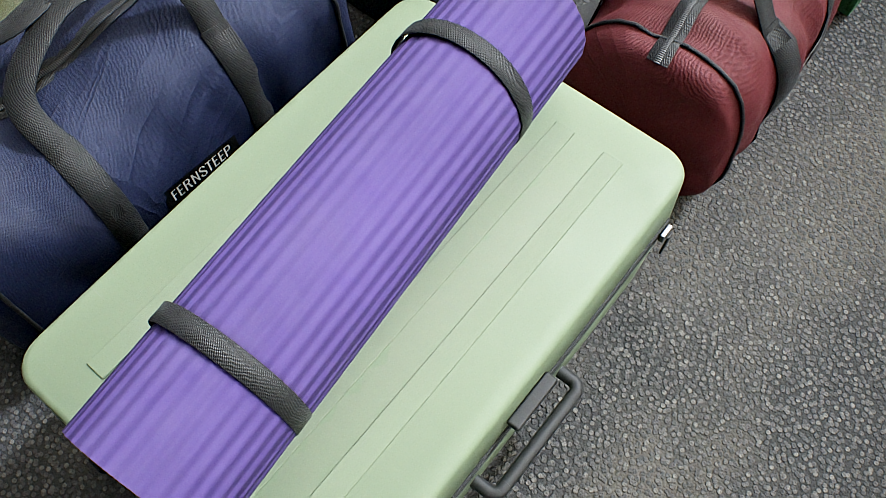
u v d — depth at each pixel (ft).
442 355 2.233
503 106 2.179
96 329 2.267
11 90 2.377
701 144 2.863
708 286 3.142
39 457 2.837
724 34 2.713
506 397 2.192
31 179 2.419
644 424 2.904
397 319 2.279
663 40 2.739
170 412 1.721
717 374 2.986
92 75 2.548
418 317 2.289
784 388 2.963
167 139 2.646
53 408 2.174
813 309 3.101
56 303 2.629
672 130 2.884
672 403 2.938
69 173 2.442
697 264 3.183
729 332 3.059
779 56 2.834
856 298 3.122
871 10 3.774
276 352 1.822
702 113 2.767
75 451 2.848
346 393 2.194
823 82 3.581
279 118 2.586
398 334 2.266
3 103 2.499
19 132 2.469
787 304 3.110
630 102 2.904
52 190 2.432
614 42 2.809
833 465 2.838
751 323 3.075
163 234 2.402
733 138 2.858
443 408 2.175
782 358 3.014
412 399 2.179
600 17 3.078
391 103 2.077
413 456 2.118
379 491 2.078
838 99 3.541
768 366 3.000
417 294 2.312
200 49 2.643
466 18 2.201
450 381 2.208
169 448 1.701
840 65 3.625
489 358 2.237
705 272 3.168
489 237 2.400
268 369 1.800
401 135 2.032
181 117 2.645
